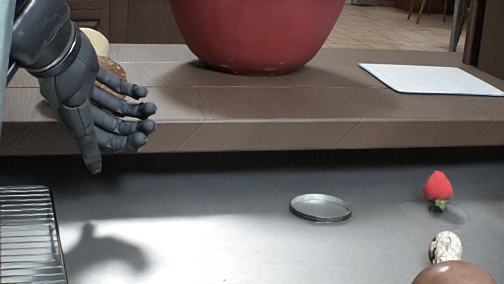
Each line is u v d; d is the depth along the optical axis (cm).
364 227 79.7
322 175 94.1
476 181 96.3
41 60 63.3
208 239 74.1
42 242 66.5
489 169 101.4
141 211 79.2
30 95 88.9
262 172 93.5
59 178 86.1
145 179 88.1
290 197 86.3
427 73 117.5
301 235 76.7
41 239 70.8
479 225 82.4
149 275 66.0
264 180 90.9
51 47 62.9
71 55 65.2
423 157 104.2
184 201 82.8
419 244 76.5
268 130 87.4
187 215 79.2
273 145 88.1
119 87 77.7
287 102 94.7
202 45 105.1
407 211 84.9
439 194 84.4
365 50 134.0
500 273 71.2
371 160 101.2
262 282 66.5
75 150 81.5
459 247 70.7
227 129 85.9
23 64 63.6
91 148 73.7
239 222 78.6
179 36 326.2
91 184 85.2
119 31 317.8
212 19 101.0
